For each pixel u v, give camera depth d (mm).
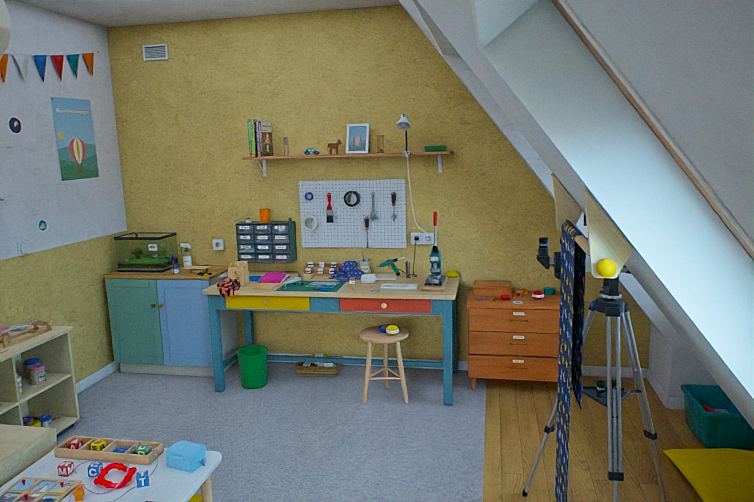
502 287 4074
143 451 2303
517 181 4108
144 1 3763
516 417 3627
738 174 324
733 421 3123
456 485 2922
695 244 1132
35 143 3811
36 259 3825
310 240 4457
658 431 3401
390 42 4109
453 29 1426
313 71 4250
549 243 4140
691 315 1157
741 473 2770
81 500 2051
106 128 4510
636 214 1144
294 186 4430
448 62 3699
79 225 4222
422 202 4264
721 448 3039
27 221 3749
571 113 1134
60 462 2314
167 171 4611
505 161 4100
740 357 1153
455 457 3184
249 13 4177
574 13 386
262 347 4306
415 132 4185
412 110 4162
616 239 1227
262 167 4453
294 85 4295
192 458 2208
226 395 4084
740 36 216
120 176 4683
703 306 1149
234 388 4201
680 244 1138
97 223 4414
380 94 4186
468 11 903
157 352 4432
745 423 3117
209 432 3552
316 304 3885
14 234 3648
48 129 3922
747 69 229
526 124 1471
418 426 3549
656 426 3461
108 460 2303
